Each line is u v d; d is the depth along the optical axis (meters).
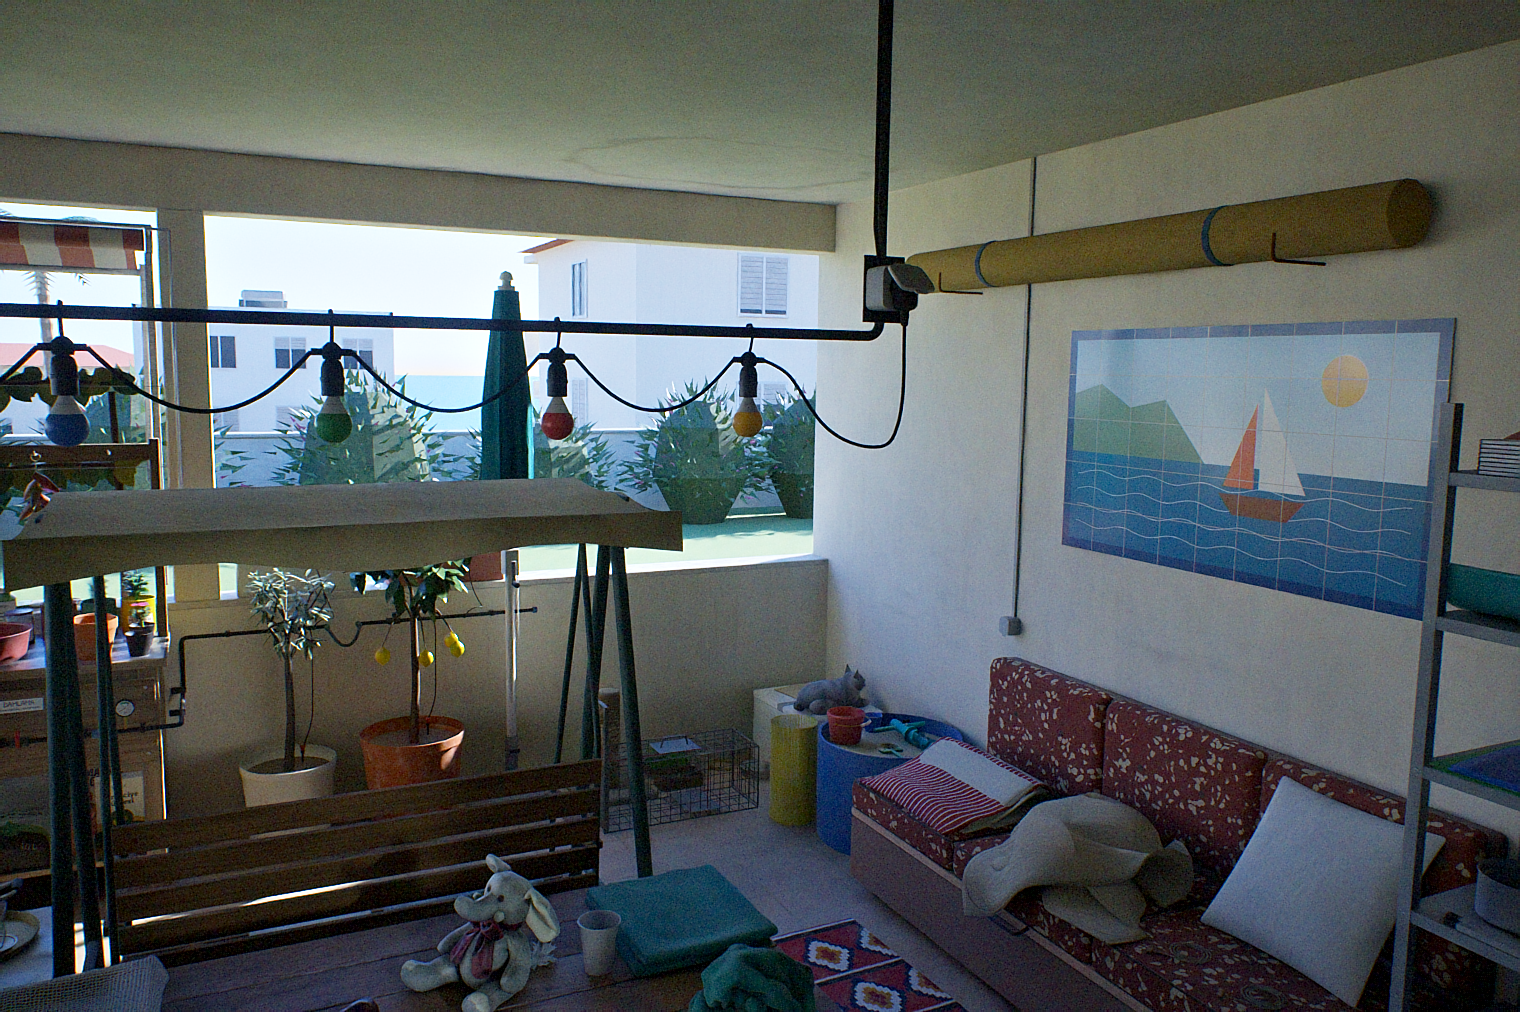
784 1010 1.860
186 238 4.212
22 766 3.704
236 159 4.255
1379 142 2.907
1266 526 3.254
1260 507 3.270
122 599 4.162
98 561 2.047
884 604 5.127
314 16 2.557
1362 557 2.987
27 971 2.330
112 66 3.020
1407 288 2.855
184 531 2.147
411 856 2.573
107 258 4.400
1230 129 3.322
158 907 2.358
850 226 5.266
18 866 3.769
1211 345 3.406
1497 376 2.665
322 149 4.153
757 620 5.441
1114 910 3.006
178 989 1.998
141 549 2.077
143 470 10.763
